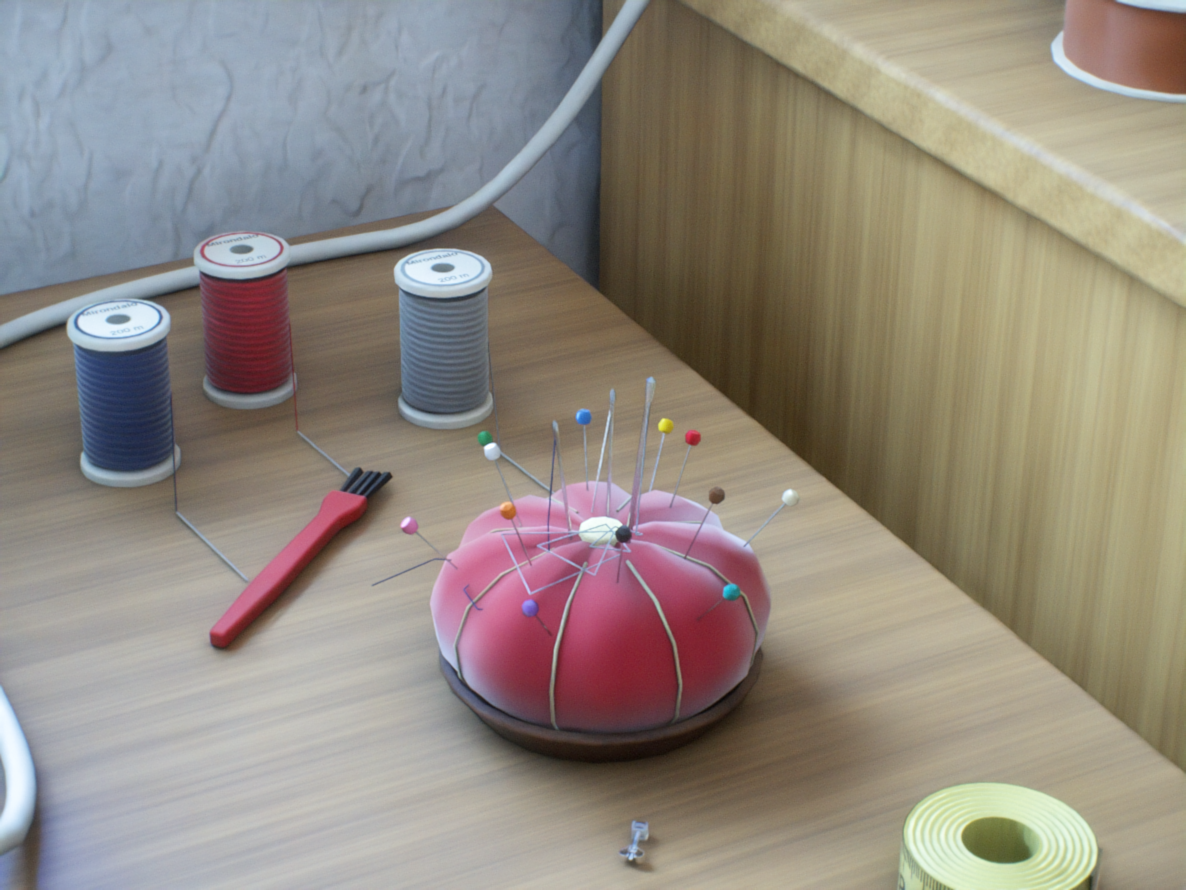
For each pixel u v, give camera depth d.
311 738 0.657
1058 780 0.644
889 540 0.745
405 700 0.672
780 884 0.607
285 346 0.811
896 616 0.710
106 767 0.645
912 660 0.691
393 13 0.943
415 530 0.644
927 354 0.813
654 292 0.973
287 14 0.924
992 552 0.804
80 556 0.733
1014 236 0.757
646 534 0.654
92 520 0.750
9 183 0.902
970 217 0.775
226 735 0.657
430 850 0.617
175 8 0.902
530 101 0.988
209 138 0.930
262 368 0.807
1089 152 0.715
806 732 0.661
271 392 0.814
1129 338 0.718
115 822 0.625
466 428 0.802
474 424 0.804
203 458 0.783
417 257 0.797
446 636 0.652
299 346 0.850
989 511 0.801
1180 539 0.718
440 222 0.917
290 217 0.960
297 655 0.690
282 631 0.700
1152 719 0.748
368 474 0.766
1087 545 0.758
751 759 0.651
